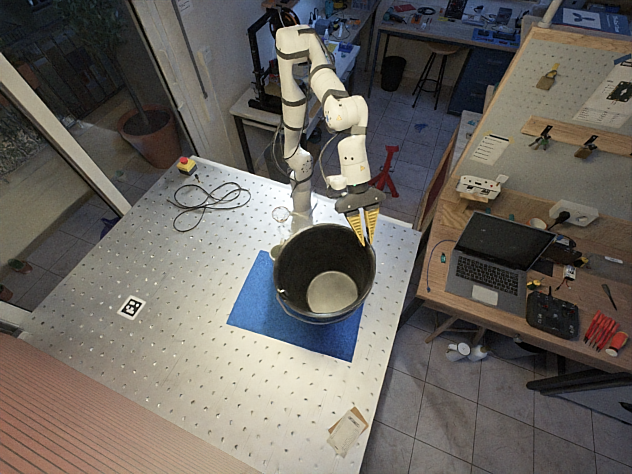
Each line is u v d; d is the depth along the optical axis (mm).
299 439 932
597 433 1628
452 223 1476
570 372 1603
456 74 3361
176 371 1041
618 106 975
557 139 1112
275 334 1105
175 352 1075
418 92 3120
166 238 1348
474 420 1663
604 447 1594
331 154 2846
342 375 1032
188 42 1505
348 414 965
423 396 1728
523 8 2720
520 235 1245
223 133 2075
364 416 965
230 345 1088
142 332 1114
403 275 1239
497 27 2668
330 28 2567
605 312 1243
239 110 2011
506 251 1306
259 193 1487
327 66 747
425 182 2644
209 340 1098
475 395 1730
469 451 1586
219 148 2088
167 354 1071
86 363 1056
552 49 926
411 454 1580
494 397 1724
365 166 749
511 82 1038
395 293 1195
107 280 1231
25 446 405
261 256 1286
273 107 1948
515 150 1225
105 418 682
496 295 1270
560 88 998
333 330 1112
